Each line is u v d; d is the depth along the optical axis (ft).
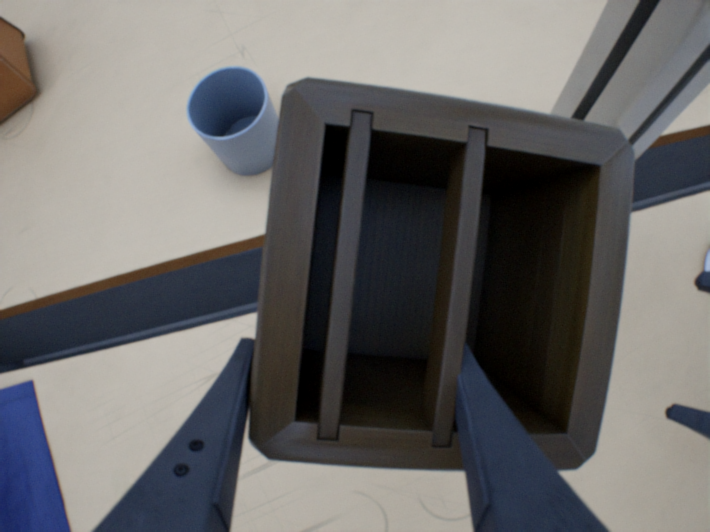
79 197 1.900
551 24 1.937
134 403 1.694
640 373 1.598
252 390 0.456
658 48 0.750
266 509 1.583
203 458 0.377
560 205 0.564
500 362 0.697
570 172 0.539
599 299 0.481
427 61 1.926
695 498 1.472
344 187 0.460
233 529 1.572
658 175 2.728
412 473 1.582
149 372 1.717
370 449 0.465
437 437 0.474
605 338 0.483
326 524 1.560
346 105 0.454
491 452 0.388
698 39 0.687
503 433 0.406
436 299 0.525
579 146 0.474
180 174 1.886
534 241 0.629
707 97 1.819
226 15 2.053
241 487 1.605
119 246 1.836
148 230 1.842
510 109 0.467
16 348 2.904
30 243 1.872
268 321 0.454
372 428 0.465
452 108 0.462
